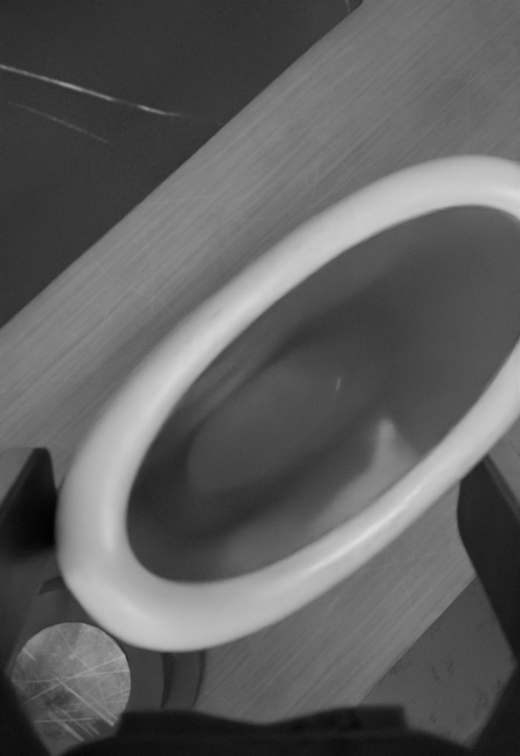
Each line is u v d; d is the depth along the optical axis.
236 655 0.301
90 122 0.319
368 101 0.332
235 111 0.324
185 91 0.324
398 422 0.205
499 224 0.152
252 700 0.300
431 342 0.221
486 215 0.153
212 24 0.328
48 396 0.307
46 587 0.280
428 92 0.335
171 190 0.320
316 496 0.206
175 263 0.317
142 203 0.319
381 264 0.209
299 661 0.303
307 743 0.069
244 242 0.320
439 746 0.068
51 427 0.305
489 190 0.118
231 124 0.326
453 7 0.340
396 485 0.113
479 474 0.123
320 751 0.068
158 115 0.321
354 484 0.181
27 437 0.304
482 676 0.897
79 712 0.271
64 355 0.309
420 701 0.888
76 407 0.307
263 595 0.108
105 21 0.324
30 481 0.119
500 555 0.113
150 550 0.200
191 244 0.318
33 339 0.309
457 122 0.334
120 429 0.109
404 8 0.338
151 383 0.111
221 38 0.328
